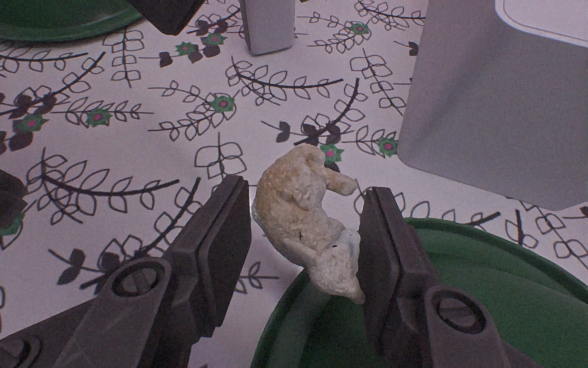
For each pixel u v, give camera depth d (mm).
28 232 174
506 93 132
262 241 179
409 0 306
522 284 122
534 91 126
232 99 231
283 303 154
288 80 243
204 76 241
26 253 169
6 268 165
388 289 59
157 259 57
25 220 178
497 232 190
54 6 241
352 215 190
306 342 151
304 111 229
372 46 269
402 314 54
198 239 60
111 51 249
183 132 214
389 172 207
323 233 86
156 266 58
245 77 243
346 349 124
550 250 186
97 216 181
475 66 128
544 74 118
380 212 75
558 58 111
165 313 50
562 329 92
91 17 255
